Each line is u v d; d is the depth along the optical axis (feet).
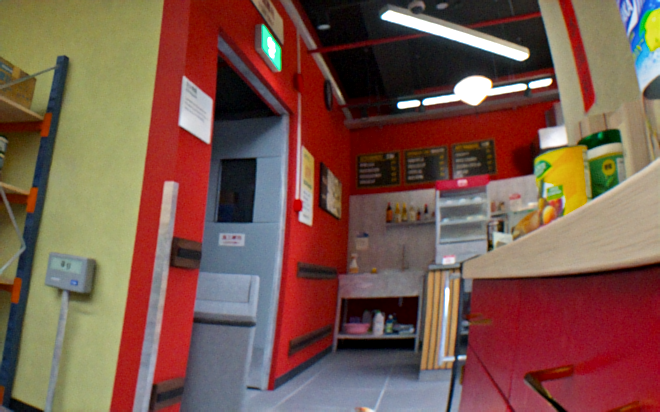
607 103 3.277
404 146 17.762
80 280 6.077
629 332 0.355
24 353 6.275
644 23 0.469
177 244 6.059
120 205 6.636
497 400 1.187
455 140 16.492
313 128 13.512
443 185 10.421
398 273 13.990
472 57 15.279
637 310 0.351
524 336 1.035
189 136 6.899
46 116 7.942
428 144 17.153
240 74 10.180
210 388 5.999
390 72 15.206
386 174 17.661
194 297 6.384
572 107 4.457
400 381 8.527
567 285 0.726
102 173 7.065
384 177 17.658
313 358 11.833
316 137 13.733
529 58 14.555
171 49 7.381
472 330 2.353
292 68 12.252
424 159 16.937
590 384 0.436
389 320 13.585
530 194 13.529
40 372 5.975
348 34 15.344
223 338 6.346
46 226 7.185
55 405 5.577
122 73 7.723
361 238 17.110
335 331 14.313
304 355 11.045
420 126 17.686
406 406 6.434
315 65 14.809
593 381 0.428
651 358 0.258
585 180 1.188
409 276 13.698
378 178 17.794
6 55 9.660
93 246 6.558
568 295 0.705
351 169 18.736
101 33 8.394
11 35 9.861
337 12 14.287
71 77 8.331
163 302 5.695
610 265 0.409
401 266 15.593
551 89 14.531
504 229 3.607
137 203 6.500
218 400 5.870
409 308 14.595
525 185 13.815
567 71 4.610
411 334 12.688
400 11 10.647
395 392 7.601
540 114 14.499
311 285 11.921
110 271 6.218
